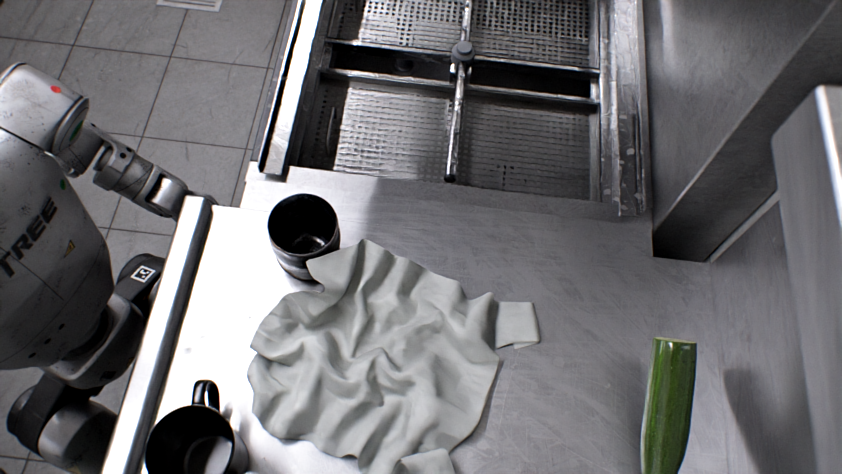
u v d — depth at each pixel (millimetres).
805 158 203
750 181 800
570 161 1104
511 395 799
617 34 1060
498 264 874
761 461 705
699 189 827
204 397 689
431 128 1119
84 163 867
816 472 610
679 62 907
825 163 192
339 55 1397
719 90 765
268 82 2075
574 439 780
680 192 847
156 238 1825
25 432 923
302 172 941
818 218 193
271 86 1004
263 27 2171
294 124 1072
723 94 752
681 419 729
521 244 888
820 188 193
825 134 195
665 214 893
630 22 1073
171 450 712
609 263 882
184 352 803
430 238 886
